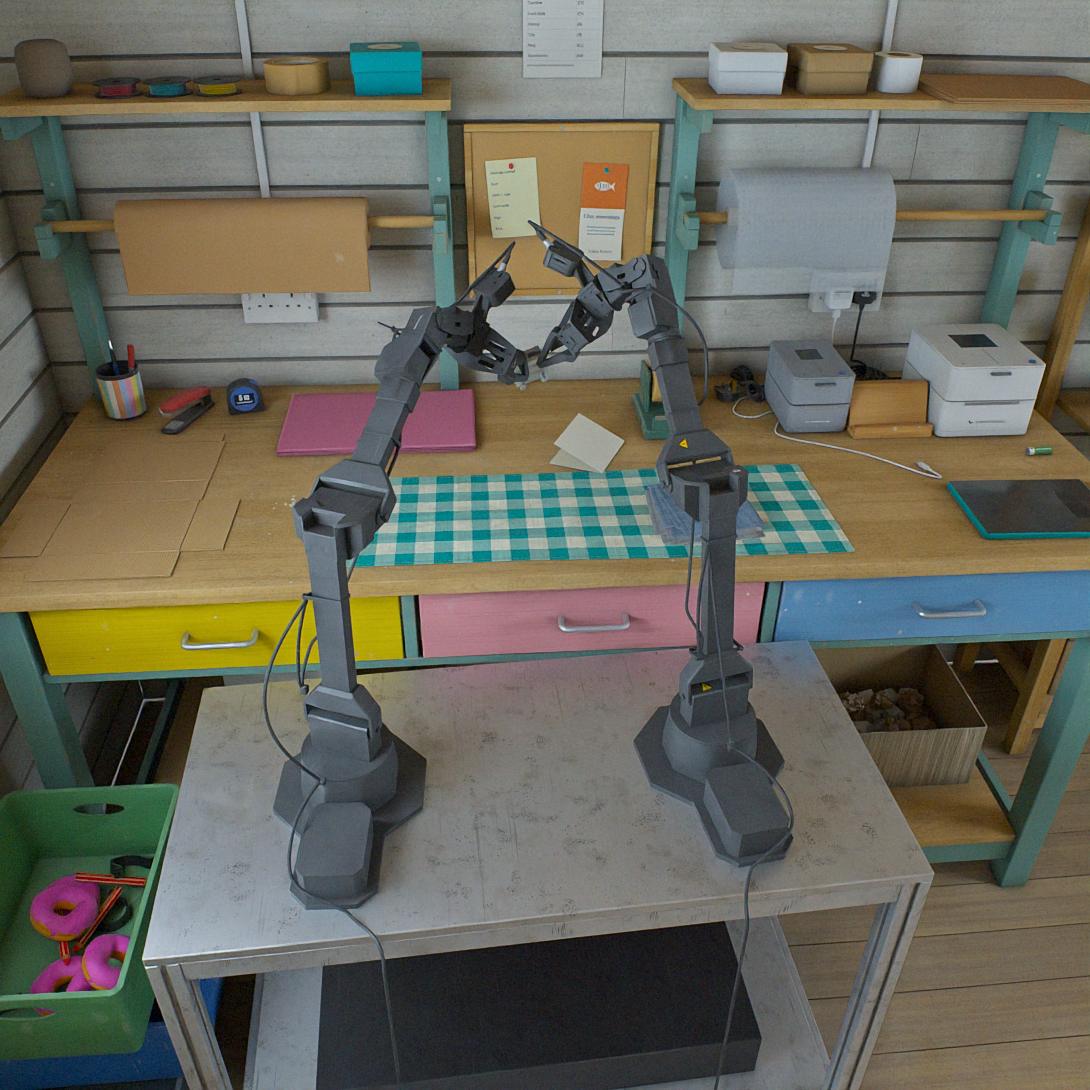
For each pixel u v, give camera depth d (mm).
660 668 1639
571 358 1432
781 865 1318
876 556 1660
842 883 1296
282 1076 1681
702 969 1744
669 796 1413
